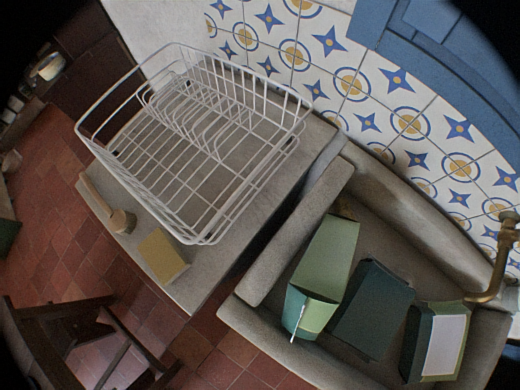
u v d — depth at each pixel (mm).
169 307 1131
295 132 418
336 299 234
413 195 395
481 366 314
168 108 434
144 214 375
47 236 1208
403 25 170
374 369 432
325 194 389
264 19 277
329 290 244
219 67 467
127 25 491
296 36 282
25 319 469
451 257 398
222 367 1058
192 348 1080
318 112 423
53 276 1140
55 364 453
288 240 368
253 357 1076
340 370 327
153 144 411
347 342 377
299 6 224
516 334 448
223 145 409
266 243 1223
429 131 273
